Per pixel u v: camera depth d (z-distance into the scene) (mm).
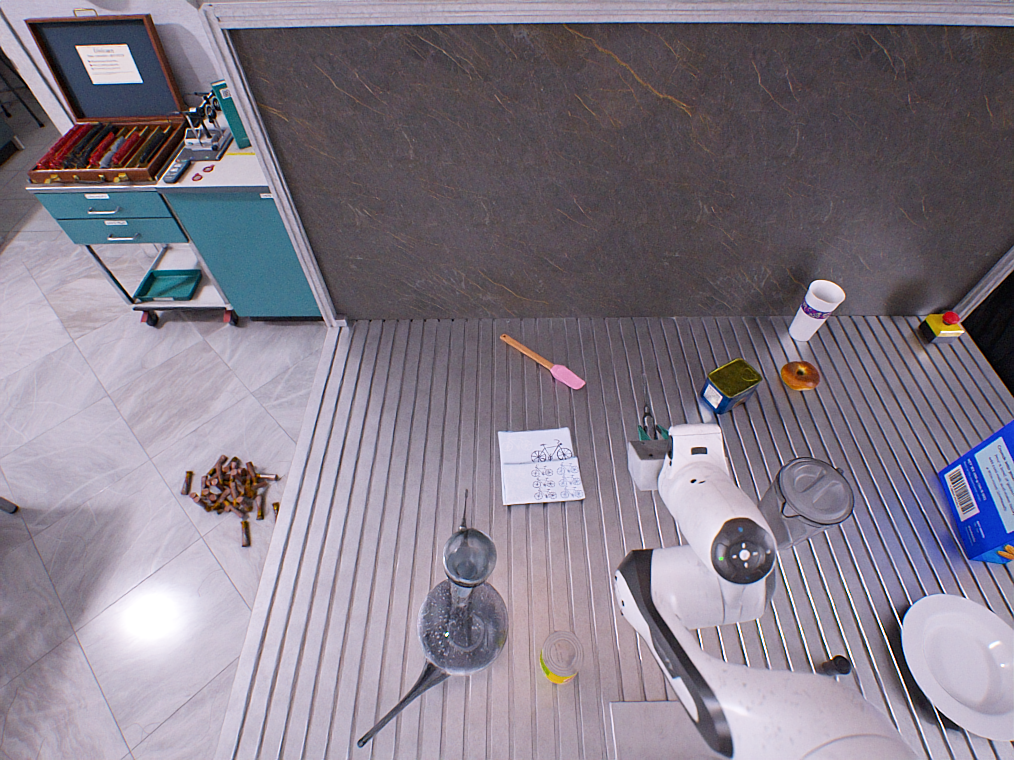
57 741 1486
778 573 1085
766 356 1443
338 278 1410
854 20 890
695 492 603
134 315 2542
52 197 1897
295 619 1039
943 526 1142
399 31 931
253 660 994
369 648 1006
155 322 2491
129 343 2430
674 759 886
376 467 1245
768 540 535
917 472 1224
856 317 1531
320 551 1126
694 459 663
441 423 1319
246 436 2116
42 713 1528
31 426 2152
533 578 1085
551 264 1374
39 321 2524
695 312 1523
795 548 1117
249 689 968
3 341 2446
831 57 966
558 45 951
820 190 1196
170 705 1543
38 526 1886
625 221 1265
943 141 1097
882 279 1419
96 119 2053
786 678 432
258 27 897
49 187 1863
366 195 1204
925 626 989
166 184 1826
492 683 969
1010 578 1079
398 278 1411
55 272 2744
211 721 1518
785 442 1277
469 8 878
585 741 912
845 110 1046
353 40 942
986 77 991
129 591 1747
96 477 2007
